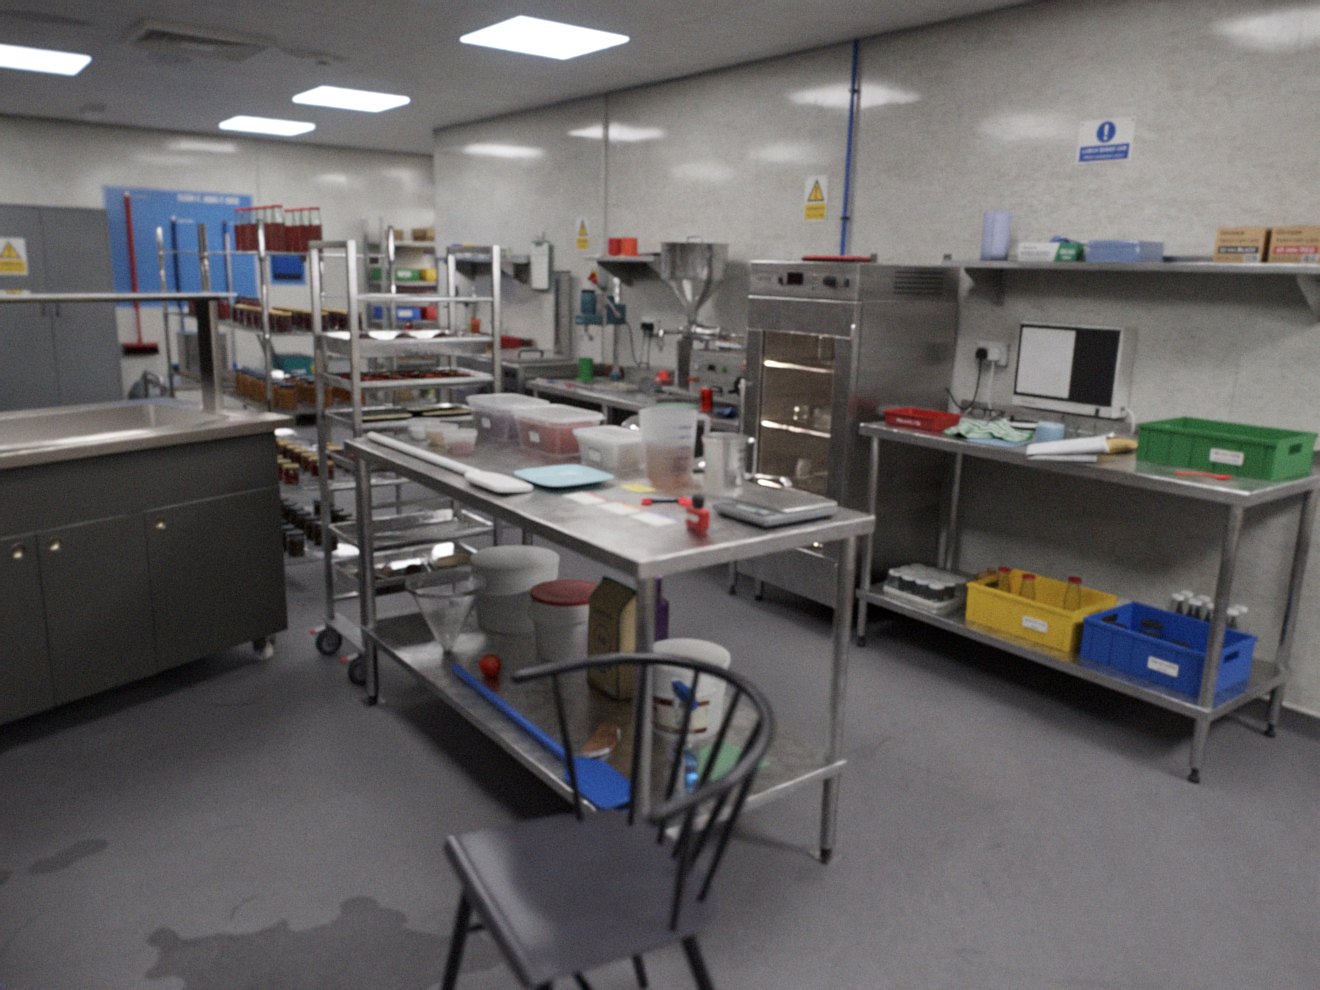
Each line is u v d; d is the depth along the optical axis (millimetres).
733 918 2298
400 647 3144
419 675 2961
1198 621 3265
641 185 5782
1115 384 3559
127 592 3134
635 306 5959
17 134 7643
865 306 3781
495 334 3550
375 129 7878
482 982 2072
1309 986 2126
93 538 3020
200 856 2480
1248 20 3182
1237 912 2370
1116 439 3301
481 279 7457
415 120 7317
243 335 8914
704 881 1629
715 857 1610
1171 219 3439
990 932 2274
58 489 2916
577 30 4365
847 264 3760
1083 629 3372
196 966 2096
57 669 2983
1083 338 3630
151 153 8210
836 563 3973
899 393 3999
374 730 3171
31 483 2850
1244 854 2612
